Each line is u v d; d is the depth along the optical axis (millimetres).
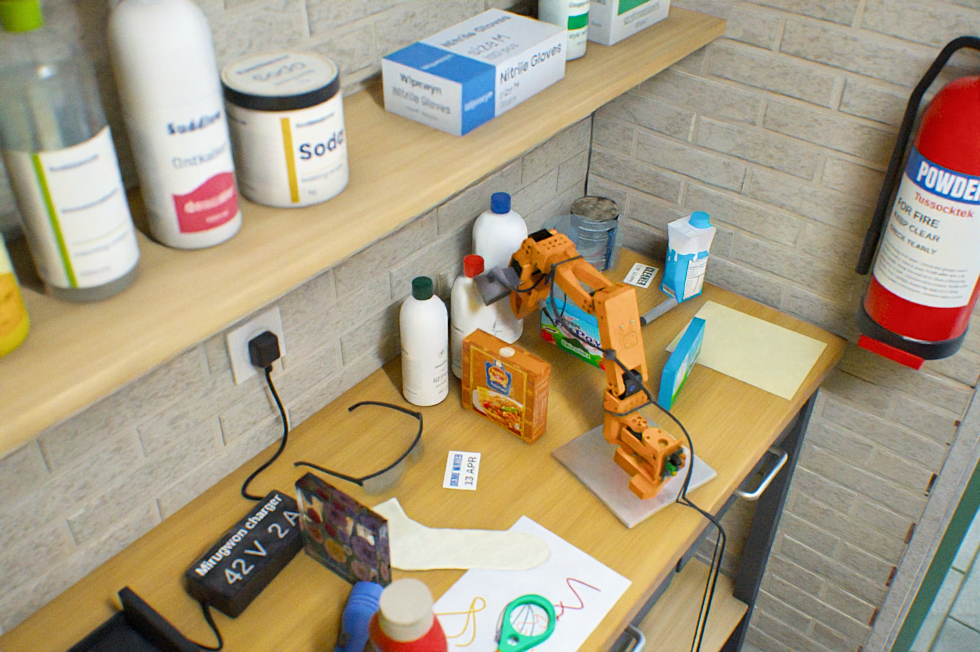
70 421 1062
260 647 1091
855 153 1455
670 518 1258
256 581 1127
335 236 934
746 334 1579
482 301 1376
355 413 1404
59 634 1098
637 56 1324
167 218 886
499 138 1114
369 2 1172
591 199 1709
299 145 934
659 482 1276
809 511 1853
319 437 1363
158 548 1200
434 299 1340
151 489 1204
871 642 1914
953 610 2238
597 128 1735
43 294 845
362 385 1455
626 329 1236
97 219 796
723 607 1964
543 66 1207
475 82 1096
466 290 1371
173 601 1138
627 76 1268
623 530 1240
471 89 1095
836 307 1602
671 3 1529
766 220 1606
